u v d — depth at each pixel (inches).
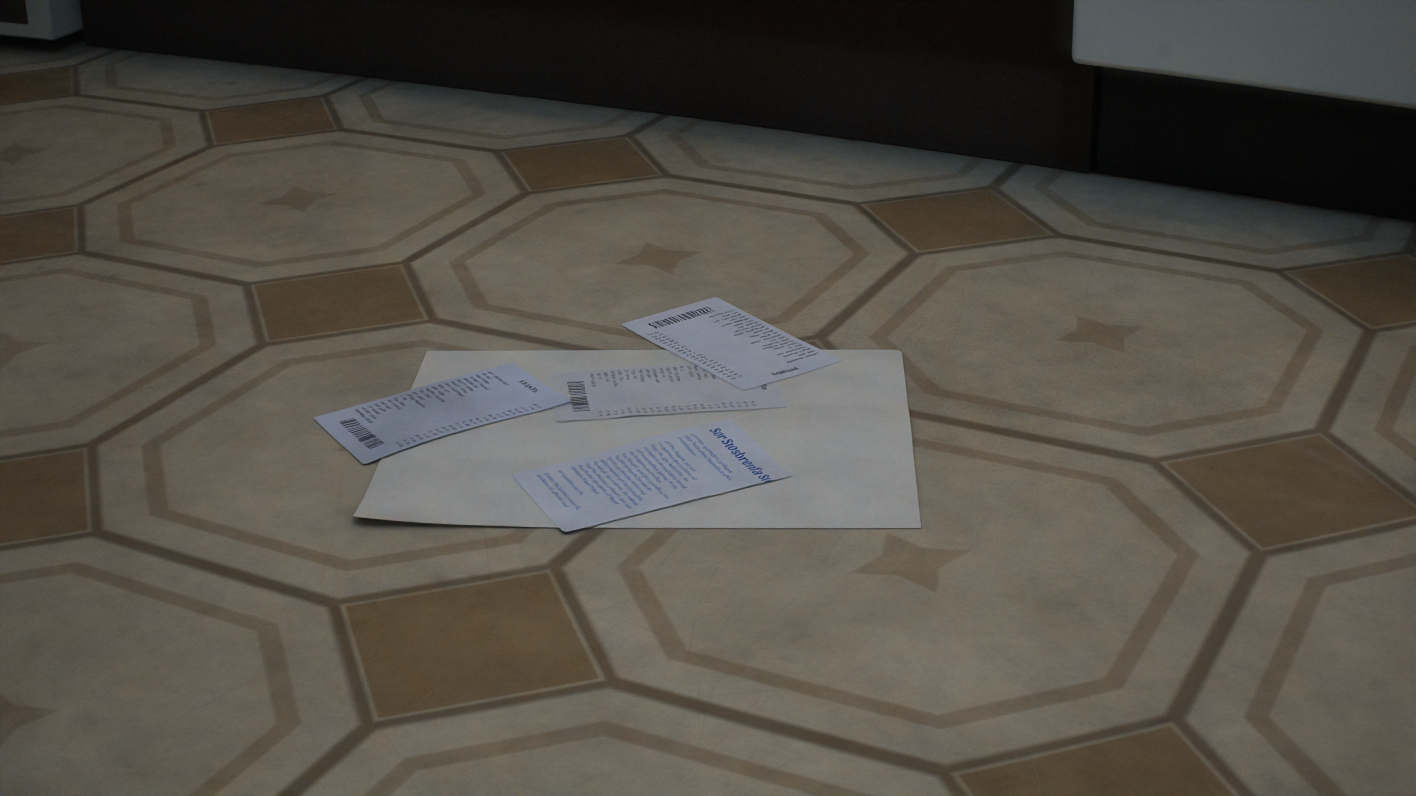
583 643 34.14
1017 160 57.37
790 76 59.74
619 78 62.59
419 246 52.06
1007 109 56.87
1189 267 49.71
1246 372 43.83
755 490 39.13
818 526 37.74
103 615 35.13
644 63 61.94
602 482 39.50
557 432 41.38
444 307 48.15
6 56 72.15
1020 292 48.34
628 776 30.57
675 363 44.78
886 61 58.05
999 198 54.64
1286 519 37.59
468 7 64.18
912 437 41.18
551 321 47.21
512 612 35.11
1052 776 30.30
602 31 62.18
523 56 63.95
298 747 31.35
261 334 46.88
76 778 30.54
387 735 31.65
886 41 57.79
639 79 62.26
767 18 59.30
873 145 59.13
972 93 57.18
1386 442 40.49
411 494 39.20
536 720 32.01
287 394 43.72
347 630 34.61
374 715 32.18
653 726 31.81
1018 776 30.33
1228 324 46.33
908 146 58.84
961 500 38.62
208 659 33.77
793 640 34.10
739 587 35.77
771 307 47.73
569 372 44.39
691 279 49.49
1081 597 35.17
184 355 45.83
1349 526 37.26
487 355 45.40
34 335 47.17
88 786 30.34
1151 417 41.82
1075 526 37.56
